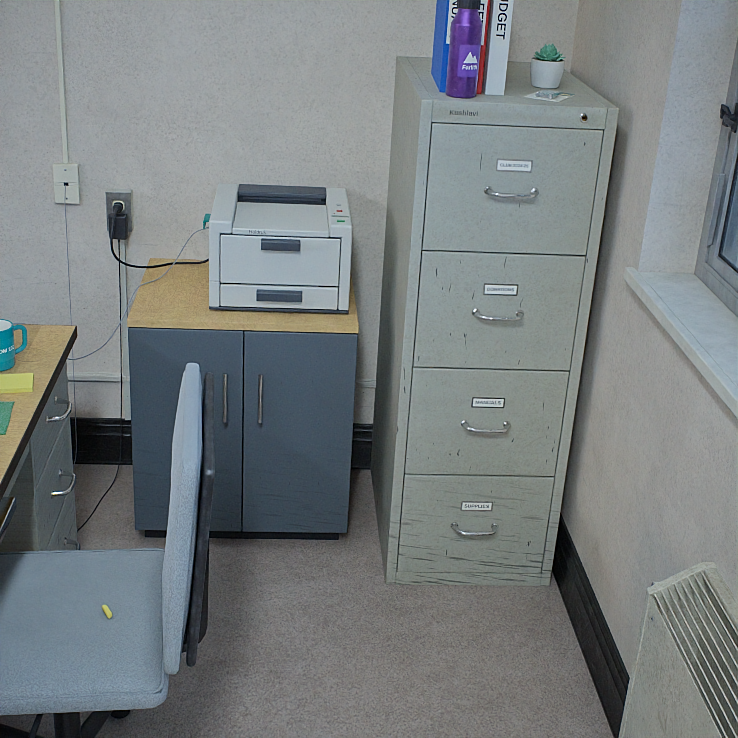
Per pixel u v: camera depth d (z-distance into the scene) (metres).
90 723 2.336
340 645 2.791
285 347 2.909
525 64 3.091
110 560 2.271
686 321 2.227
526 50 3.125
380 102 3.160
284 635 2.815
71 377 3.431
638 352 2.488
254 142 3.184
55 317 3.365
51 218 3.239
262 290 2.903
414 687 2.661
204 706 2.561
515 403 2.837
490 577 3.052
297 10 3.043
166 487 3.058
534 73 2.734
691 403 2.160
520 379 2.809
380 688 2.651
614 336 2.671
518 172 2.589
